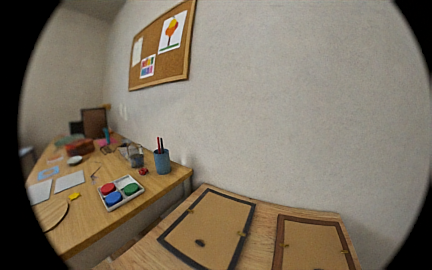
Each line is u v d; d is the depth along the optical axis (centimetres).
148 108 57.6
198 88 41.3
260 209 33.7
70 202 14.5
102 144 59.5
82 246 8.0
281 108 31.0
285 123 31.3
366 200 21.3
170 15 39.7
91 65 86.3
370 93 18.5
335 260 11.6
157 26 44.3
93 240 10.8
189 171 47.1
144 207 26.3
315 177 29.4
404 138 13.6
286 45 26.7
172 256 16.7
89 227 12.2
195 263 15.3
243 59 32.7
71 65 62.2
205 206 32.8
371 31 13.5
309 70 25.7
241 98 35.4
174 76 43.0
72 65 63.3
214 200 35.8
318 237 19.0
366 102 19.6
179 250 17.7
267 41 28.6
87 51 75.0
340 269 9.1
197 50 38.6
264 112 33.3
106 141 66.1
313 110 27.3
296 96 28.7
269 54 29.3
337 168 26.0
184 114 46.2
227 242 21.2
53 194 12.4
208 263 15.7
